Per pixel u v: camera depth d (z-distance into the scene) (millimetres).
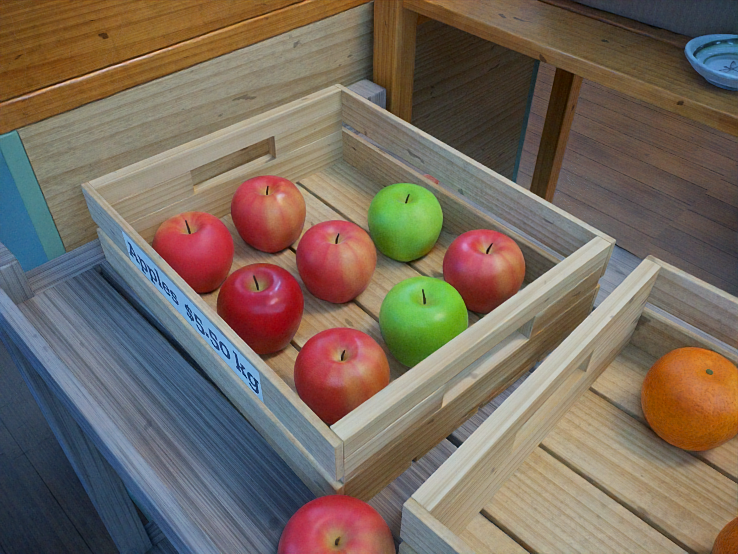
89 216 695
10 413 1369
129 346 587
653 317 553
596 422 525
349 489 447
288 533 403
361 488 461
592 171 2038
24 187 629
